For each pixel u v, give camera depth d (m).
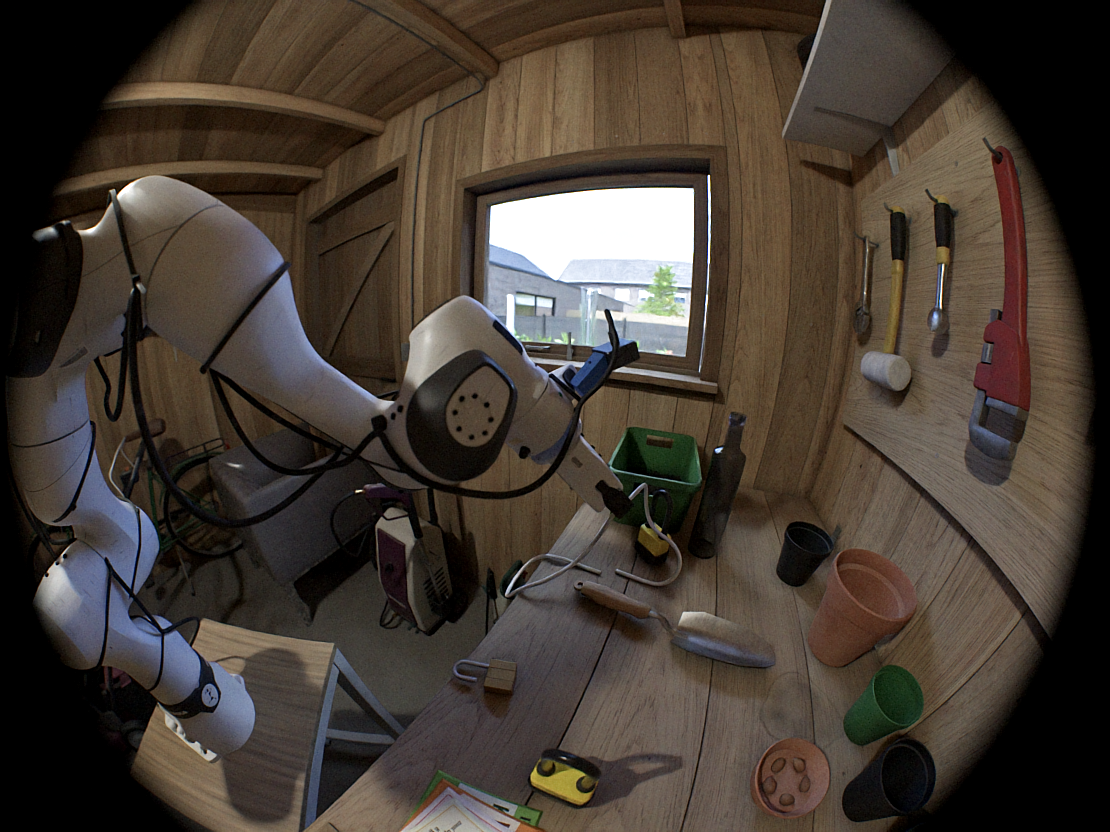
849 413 0.492
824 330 0.571
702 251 0.714
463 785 0.166
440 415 0.212
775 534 0.550
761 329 0.650
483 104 0.749
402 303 1.141
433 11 0.362
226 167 0.683
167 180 0.066
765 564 0.470
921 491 0.250
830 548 0.378
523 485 1.111
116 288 0.061
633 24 0.444
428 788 0.155
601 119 0.637
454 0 0.335
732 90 0.454
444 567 1.176
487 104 0.744
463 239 0.951
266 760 0.157
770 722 0.202
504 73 0.677
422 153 0.906
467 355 0.249
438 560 1.136
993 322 0.089
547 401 0.312
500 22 0.455
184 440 1.056
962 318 0.157
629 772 0.185
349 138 0.977
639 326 6.606
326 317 1.592
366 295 1.359
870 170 0.312
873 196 0.312
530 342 1.020
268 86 0.399
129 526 0.132
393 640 1.057
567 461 0.334
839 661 0.230
